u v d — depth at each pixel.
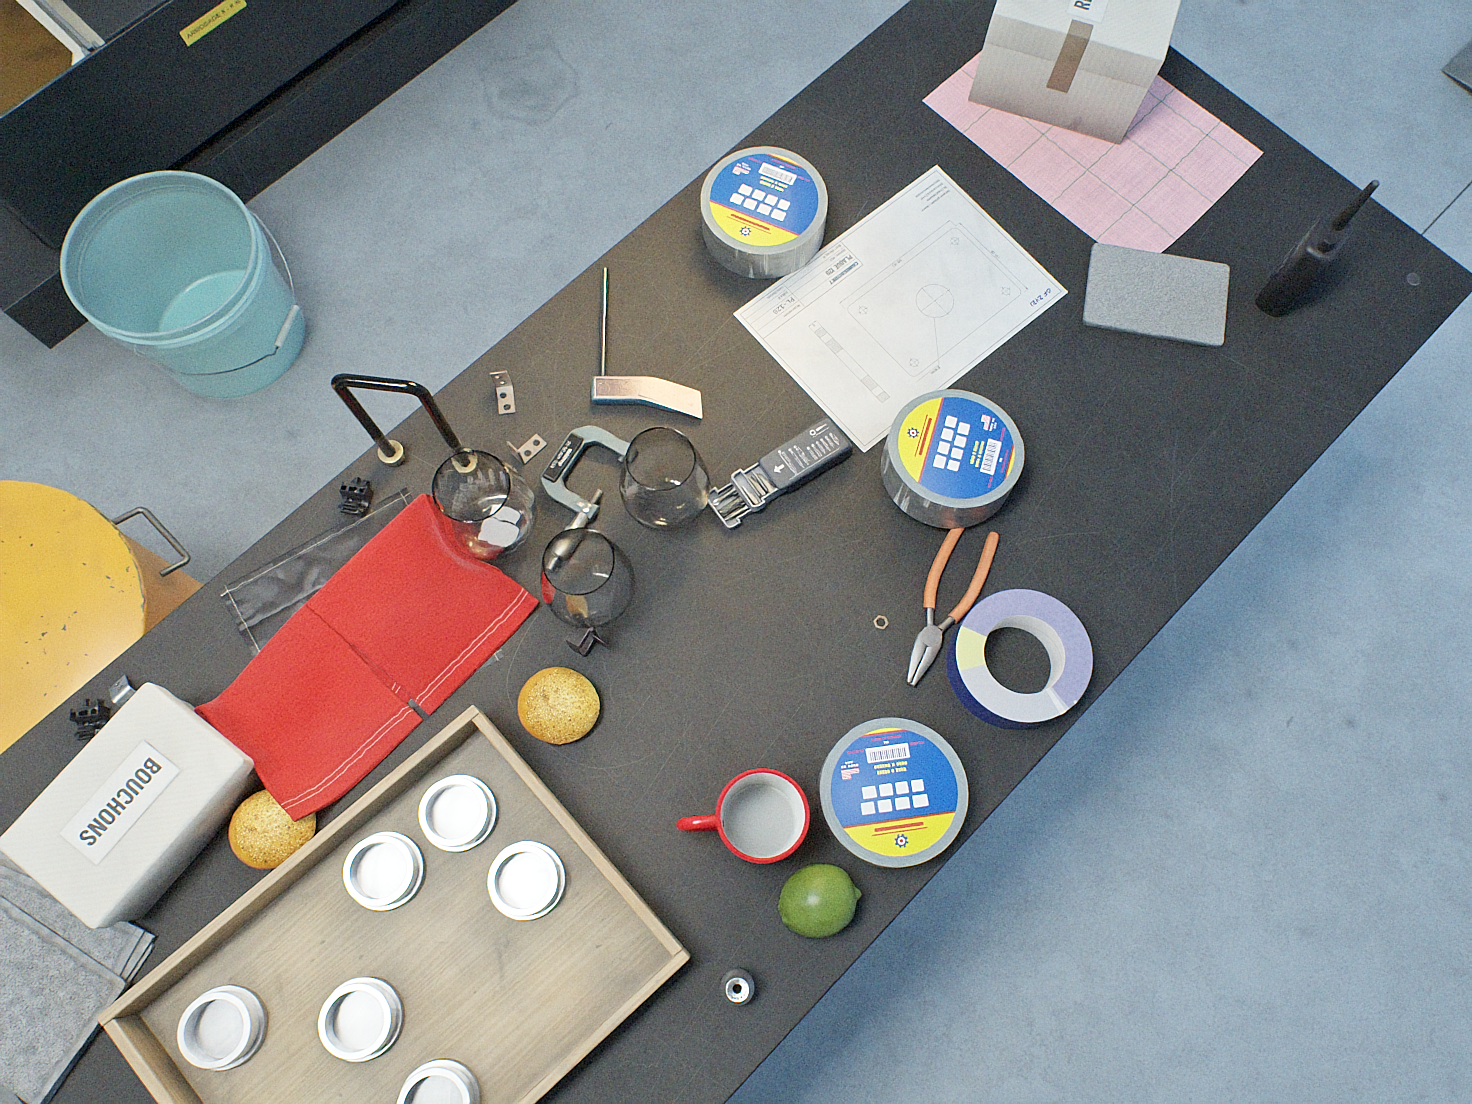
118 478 1.993
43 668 1.298
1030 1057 1.755
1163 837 1.856
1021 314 1.205
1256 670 1.941
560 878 1.014
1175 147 1.270
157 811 0.962
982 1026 1.766
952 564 1.124
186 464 2.003
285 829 1.002
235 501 1.986
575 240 2.152
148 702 0.988
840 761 1.017
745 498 1.118
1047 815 1.862
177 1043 0.977
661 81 2.261
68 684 1.297
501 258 2.137
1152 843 1.853
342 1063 0.976
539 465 1.144
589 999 0.995
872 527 1.133
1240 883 1.838
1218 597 1.977
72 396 2.036
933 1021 1.767
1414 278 1.230
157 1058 0.954
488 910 1.015
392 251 2.136
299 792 1.021
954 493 1.079
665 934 0.970
